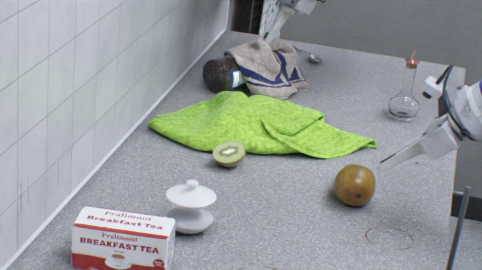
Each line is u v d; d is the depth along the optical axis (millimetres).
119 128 1817
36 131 1425
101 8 1589
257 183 1735
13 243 1425
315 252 1532
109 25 1644
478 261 3258
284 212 1645
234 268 1467
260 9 2689
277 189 1721
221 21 2478
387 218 1658
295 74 2234
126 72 1789
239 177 1751
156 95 2020
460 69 2412
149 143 1849
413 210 1694
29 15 1317
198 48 2296
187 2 2113
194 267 1460
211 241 1534
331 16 3338
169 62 2068
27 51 1335
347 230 1607
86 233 1398
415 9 3260
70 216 1567
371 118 2065
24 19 1304
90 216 1424
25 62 1336
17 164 1380
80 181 1661
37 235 1503
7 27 1258
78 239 1405
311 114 1939
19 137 1368
